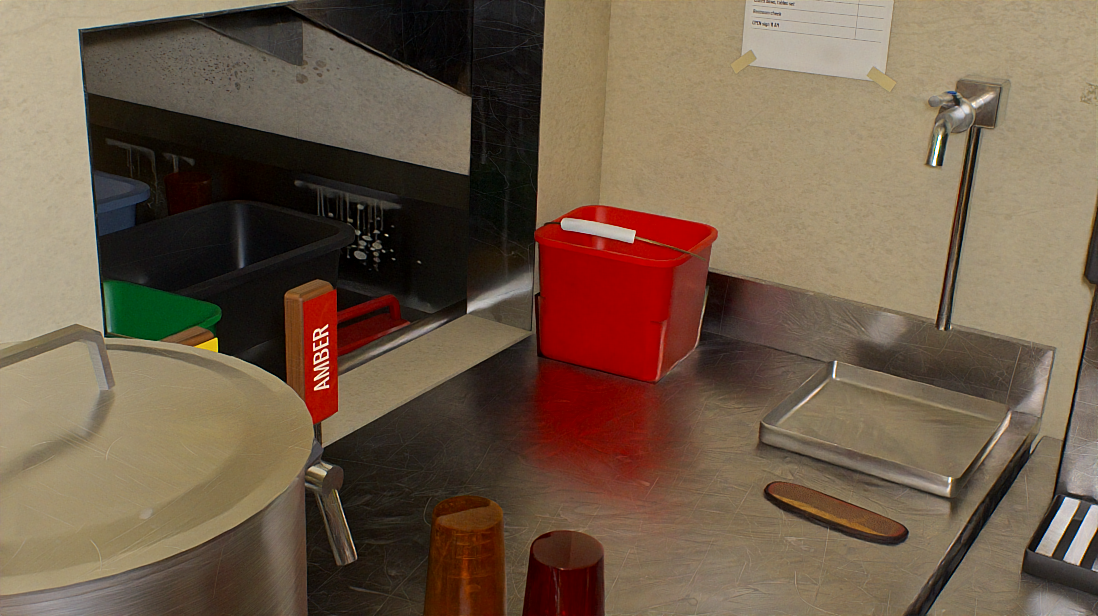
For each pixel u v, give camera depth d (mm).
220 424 632
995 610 1419
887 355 1927
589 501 1554
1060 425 1841
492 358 1939
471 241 2056
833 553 1470
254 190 2453
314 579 1375
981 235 1825
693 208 2052
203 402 652
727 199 2016
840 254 1943
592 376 1894
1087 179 1730
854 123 1876
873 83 1845
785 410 1789
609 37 2046
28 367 679
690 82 1994
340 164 2355
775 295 1996
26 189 1203
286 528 612
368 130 2357
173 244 2244
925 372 1903
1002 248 1814
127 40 2622
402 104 2300
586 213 2025
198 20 2160
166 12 1294
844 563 1451
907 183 1859
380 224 2312
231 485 586
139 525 549
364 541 1449
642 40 2017
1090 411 1583
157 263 2220
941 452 1713
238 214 2350
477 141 1995
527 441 1692
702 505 1557
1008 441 1757
